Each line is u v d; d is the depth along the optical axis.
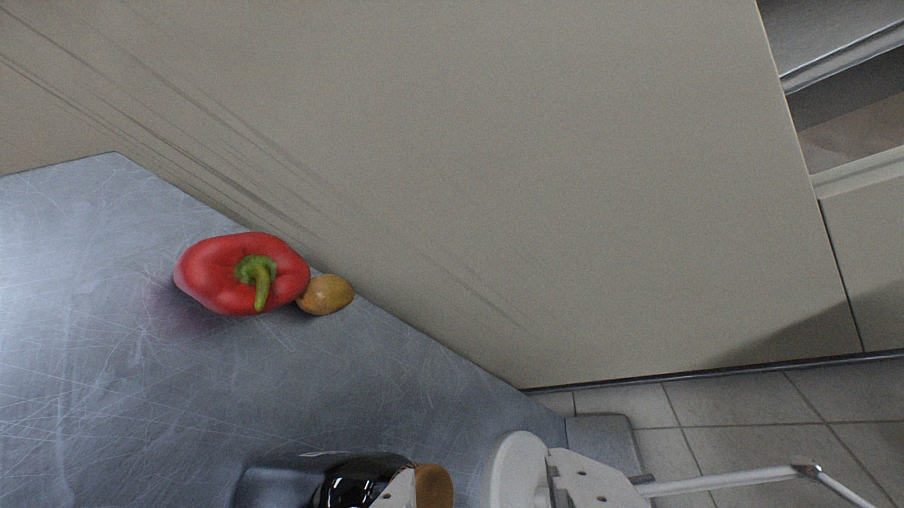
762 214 0.266
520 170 0.270
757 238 0.284
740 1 0.174
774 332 0.375
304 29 0.217
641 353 0.454
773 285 0.321
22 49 0.259
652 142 0.236
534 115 0.235
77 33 0.242
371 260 0.392
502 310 0.428
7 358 0.159
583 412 0.539
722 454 0.397
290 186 0.323
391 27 0.208
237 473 0.198
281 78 0.244
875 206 0.246
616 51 0.199
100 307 0.194
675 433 0.442
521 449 0.381
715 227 0.282
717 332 0.392
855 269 0.292
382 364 0.322
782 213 0.262
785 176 0.240
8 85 0.286
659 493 0.306
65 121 0.306
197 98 0.267
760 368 0.437
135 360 0.192
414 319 0.482
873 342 0.361
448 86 0.229
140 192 0.244
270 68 0.239
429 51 0.215
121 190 0.236
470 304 0.429
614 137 0.238
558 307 0.404
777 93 0.202
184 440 0.189
